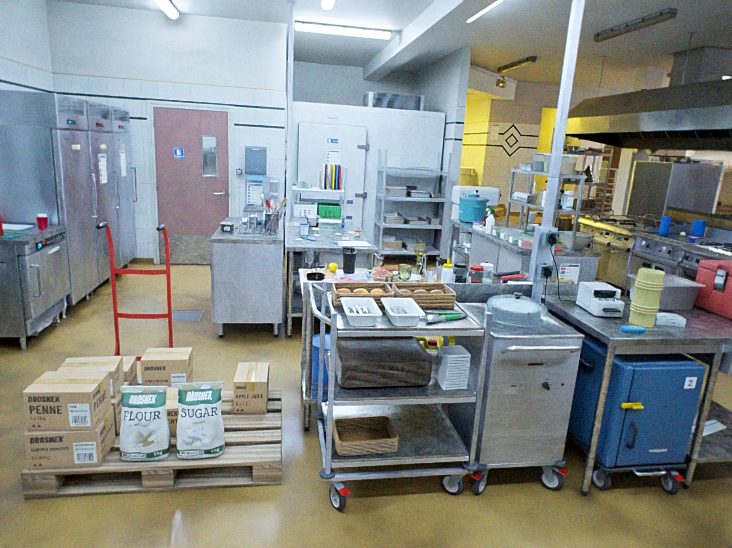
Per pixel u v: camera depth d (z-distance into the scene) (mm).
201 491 2506
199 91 6441
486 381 2465
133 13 6116
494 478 2741
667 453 2625
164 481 2476
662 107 5608
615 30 5627
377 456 2437
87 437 2381
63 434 2356
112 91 6278
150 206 6685
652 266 5933
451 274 3041
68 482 2482
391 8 5430
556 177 2825
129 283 5930
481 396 2411
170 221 6773
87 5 6017
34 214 4417
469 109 11171
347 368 2371
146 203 6667
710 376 2586
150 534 2217
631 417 2529
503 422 2504
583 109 7247
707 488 2763
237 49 6401
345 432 2616
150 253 6833
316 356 3201
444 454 2464
